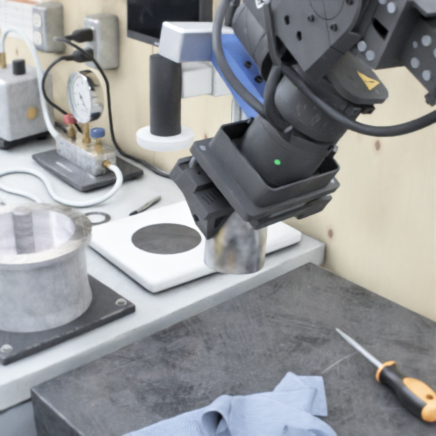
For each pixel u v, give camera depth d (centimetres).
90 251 118.0
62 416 79.9
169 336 94.4
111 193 133.5
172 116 107.5
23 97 152.2
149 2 104.4
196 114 137.5
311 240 123.1
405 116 105.1
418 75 43.3
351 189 116.0
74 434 78.6
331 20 44.6
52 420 81.9
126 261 110.5
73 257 96.3
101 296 103.9
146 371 87.8
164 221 122.5
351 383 86.5
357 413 81.6
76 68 162.2
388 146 108.7
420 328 96.8
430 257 108.4
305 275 108.9
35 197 133.3
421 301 111.7
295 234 119.9
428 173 104.9
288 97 52.0
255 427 78.5
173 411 81.4
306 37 46.9
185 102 138.8
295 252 119.3
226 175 55.0
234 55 57.8
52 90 156.8
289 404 80.9
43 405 82.5
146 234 118.1
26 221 97.0
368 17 43.6
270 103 50.5
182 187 56.7
